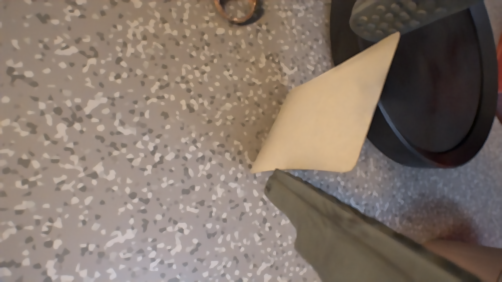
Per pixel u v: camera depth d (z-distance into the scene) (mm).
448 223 201
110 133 97
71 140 91
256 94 130
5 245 80
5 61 85
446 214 201
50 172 87
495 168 250
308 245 51
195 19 118
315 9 156
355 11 85
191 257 106
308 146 83
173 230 104
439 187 200
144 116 103
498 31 291
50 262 85
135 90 103
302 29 149
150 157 103
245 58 129
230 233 115
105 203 94
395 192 174
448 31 192
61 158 89
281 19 142
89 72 96
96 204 93
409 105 163
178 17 114
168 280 101
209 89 118
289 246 129
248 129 125
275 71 137
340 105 81
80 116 93
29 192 84
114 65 100
